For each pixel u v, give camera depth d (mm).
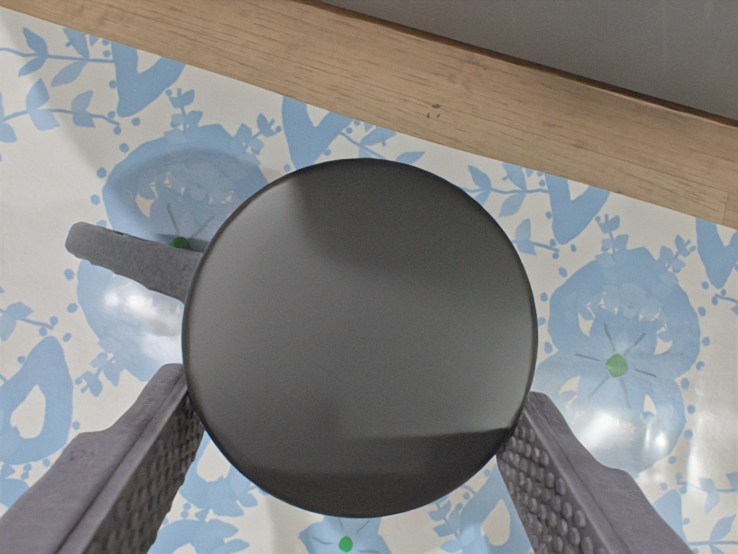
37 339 199
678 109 232
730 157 233
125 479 82
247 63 214
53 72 206
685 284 226
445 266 111
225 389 105
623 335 222
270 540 202
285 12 217
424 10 200
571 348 219
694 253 228
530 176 223
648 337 223
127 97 208
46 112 204
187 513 200
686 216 228
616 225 225
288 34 217
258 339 107
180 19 213
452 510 210
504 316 112
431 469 108
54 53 206
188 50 212
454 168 219
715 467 222
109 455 87
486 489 212
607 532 82
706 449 222
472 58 224
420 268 111
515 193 221
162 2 213
